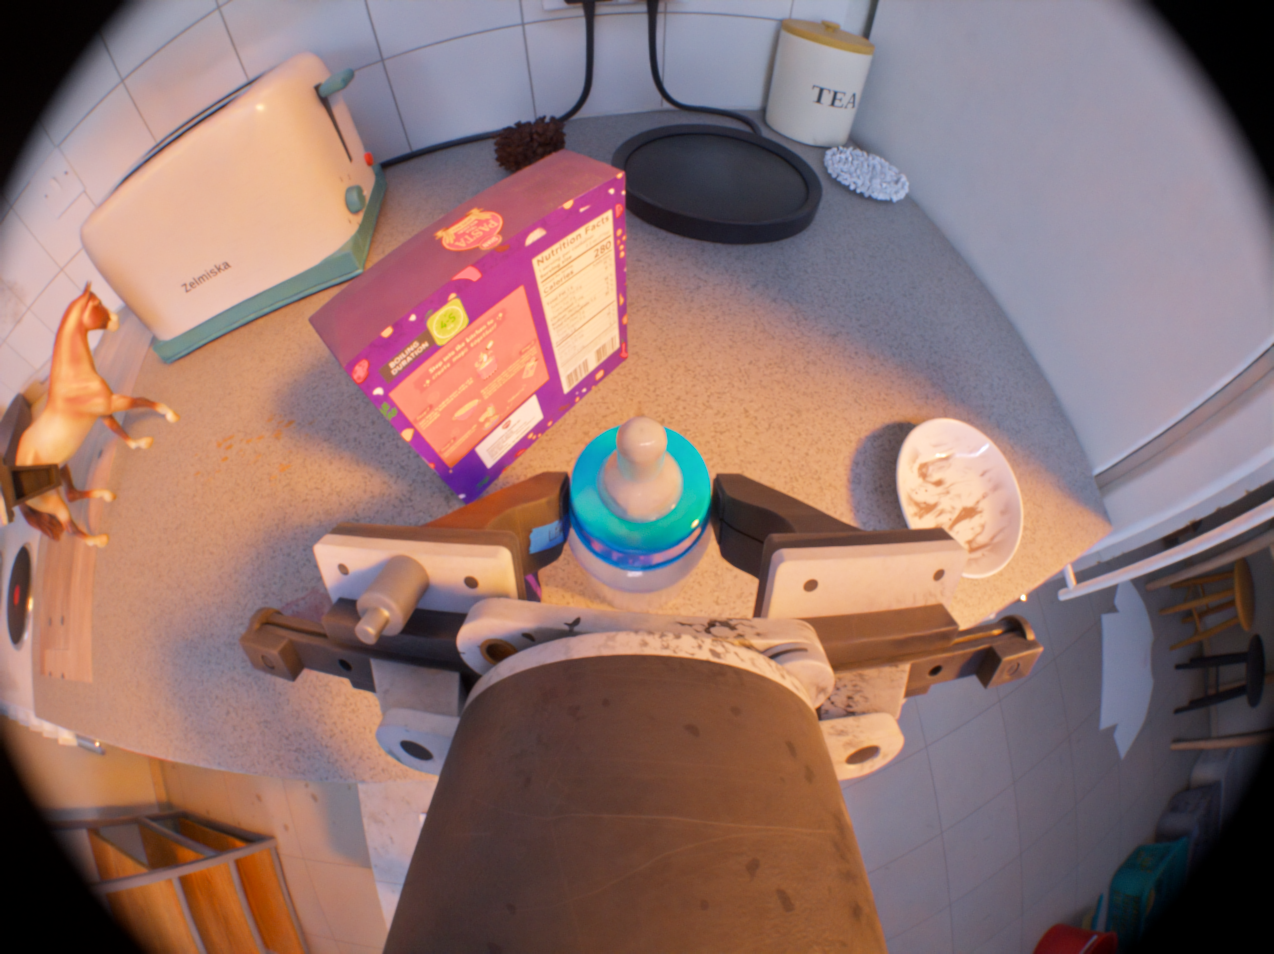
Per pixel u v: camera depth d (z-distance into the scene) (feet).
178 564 0.704
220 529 0.746
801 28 0.963
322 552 0.252
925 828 2.657
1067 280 0.799
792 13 1.062
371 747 0.599
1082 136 0.547
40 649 0.504
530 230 0.480
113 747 1.907
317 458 0.819
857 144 1.458
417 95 1.128
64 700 0.468
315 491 0.789
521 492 0.429
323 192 0.800
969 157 0.965
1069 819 2.362
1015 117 0.721
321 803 2.703
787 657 0.186
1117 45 0.283
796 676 0.186
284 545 0.740
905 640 0.239
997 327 0.998
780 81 1.191
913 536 0.266
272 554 0.731
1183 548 0.595
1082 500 0.784
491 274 0.482
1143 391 0.639
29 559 0.661
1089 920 1.477
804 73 1.094
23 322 0.719
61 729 0.530
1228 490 1.241
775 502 0.407
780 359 0.916
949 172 1.076
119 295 0.646
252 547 0.734
